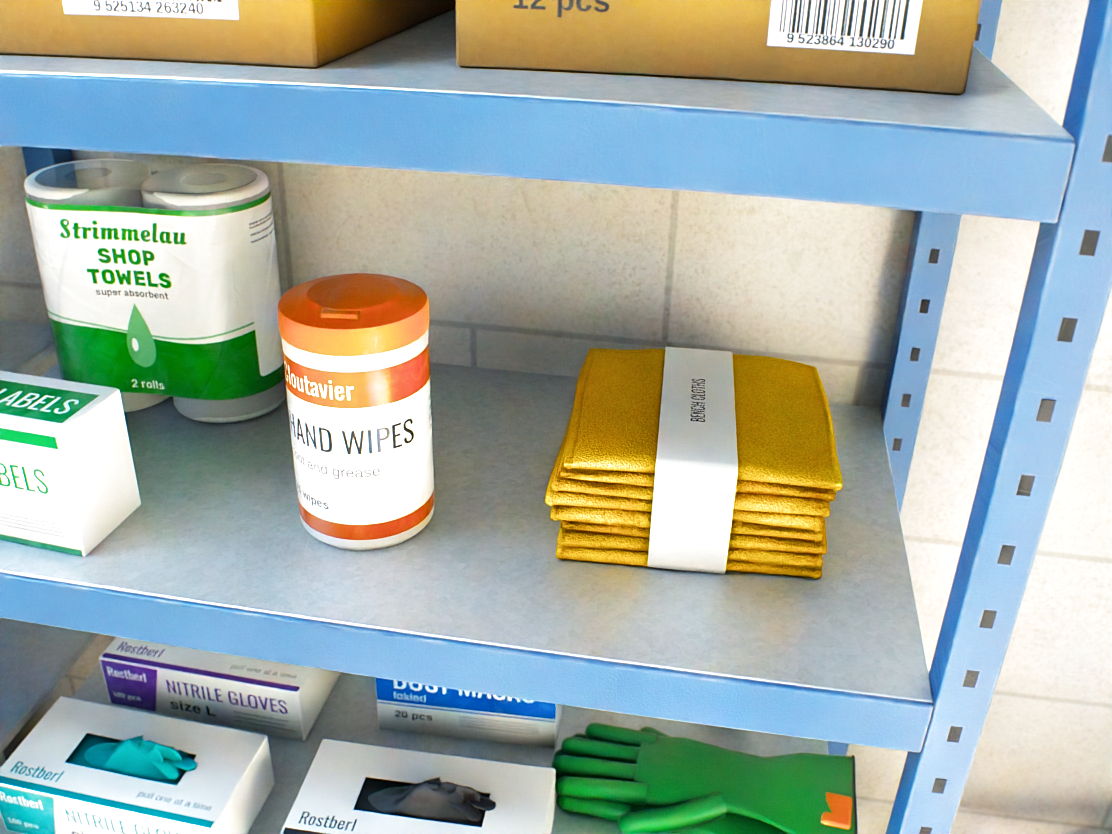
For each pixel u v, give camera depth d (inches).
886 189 21.78
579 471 31.76
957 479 44.14
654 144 22.20
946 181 21.49
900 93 23.93
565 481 32.00
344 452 31.31
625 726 47.41
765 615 30.97
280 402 41.32
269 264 38.74
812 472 30.94
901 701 27.97
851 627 30.57
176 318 38.03
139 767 40.58
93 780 40.13
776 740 46.84
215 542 33.41
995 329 40.86
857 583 32.42
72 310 38.38
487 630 30.08
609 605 31.21
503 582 32.05
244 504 35.35
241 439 39.13
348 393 30.38
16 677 48.80
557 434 40.09
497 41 24.51
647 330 43.46
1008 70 36.41
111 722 42.85
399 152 23.24
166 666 45.91
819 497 31.20
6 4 25.18
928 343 39.77
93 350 39.07
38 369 49.75
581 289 43.12
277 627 30.50
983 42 34.54
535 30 24.31
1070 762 50.09
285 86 22.99
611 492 31.78
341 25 25.39
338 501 32.18
